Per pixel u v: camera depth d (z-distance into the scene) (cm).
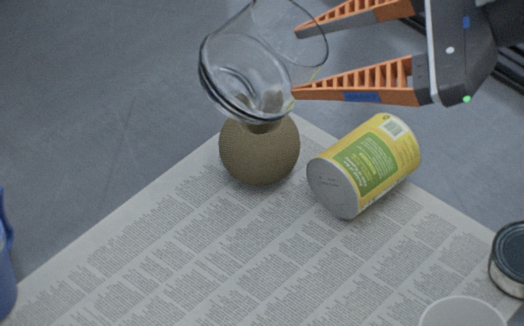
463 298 90.3
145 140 119.9
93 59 130.2
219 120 122.3
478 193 114.2
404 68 80.3
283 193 114.0
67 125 121.6
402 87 78.1
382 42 132.8
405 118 122.7
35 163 117.2
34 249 108.2
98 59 130.2
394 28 134.9
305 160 117.6
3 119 122.4
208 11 137.2
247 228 110.5
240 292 104.4
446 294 104.3
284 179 115.5
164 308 102.9
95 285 104.9
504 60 125.8
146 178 115.6
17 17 136.5
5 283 99.0
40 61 130.0
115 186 114.7
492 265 104.3
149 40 132.9
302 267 106.7
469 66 75.9
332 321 101.9
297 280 105.5
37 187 114.5
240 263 107.1
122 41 132.7
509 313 102.5
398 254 108.0
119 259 107.3
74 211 112.0
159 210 112.2
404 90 77.4
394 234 109.9
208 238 109.4
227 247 108.6
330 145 119.4
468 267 106.7
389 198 113.6
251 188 114.6
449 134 120.8
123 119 122.4
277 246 108.7
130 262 107.1
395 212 112.1
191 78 127.6
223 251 108.2
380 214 111.9
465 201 113.3
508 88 126.7
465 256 107.8
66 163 117.2
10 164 117.0
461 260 107.4
